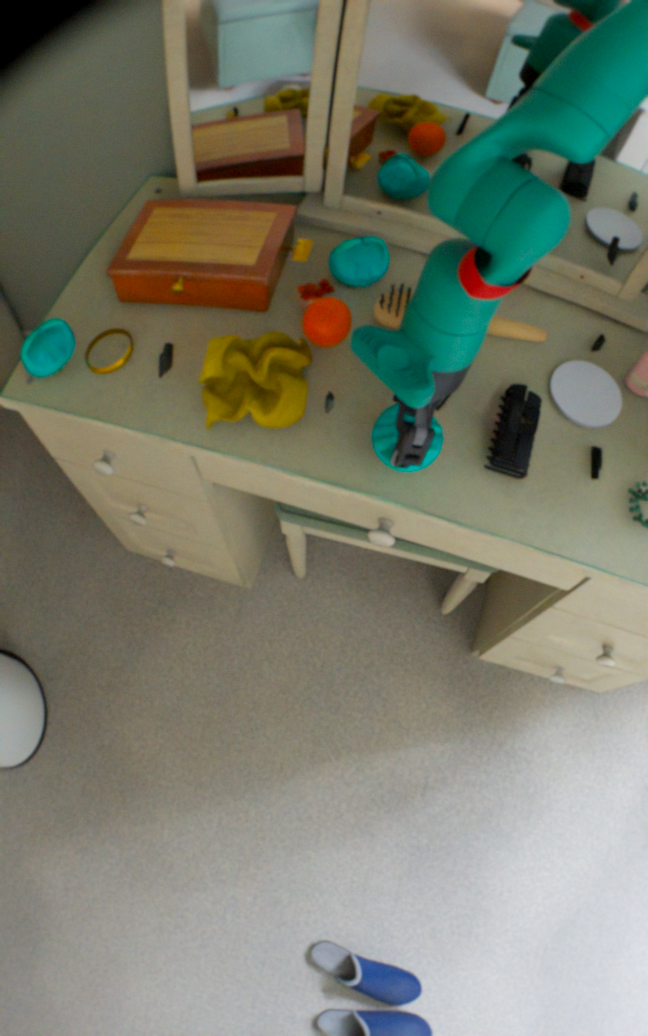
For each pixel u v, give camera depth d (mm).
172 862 1239
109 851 1209
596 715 1520
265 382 700
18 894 1120
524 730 1476
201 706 1335
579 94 320
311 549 1468
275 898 1272
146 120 676
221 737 1330
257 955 1229
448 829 1388
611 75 309
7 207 844
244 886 1263
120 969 1142
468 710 1460
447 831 1387
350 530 1049
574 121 334
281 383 709
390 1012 1240
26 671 1214
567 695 1516
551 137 347
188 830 1265
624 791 1491
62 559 1330
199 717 1329
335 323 702
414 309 499
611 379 823
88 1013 1086
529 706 1491
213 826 1280
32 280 1094
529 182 370
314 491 763
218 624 1384
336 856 1324
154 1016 1130
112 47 518
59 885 1156
